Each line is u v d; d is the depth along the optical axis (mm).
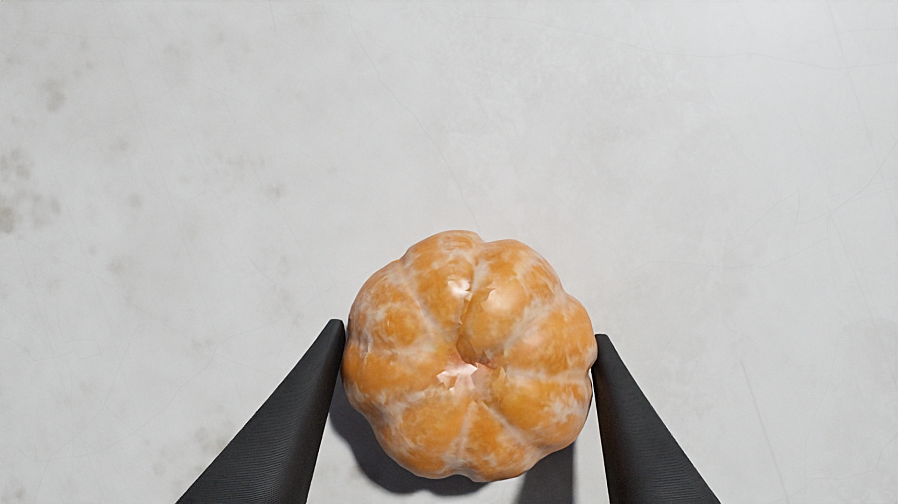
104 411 205
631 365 190
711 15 185
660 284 189
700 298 188
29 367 207
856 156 183
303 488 140
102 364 205
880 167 182
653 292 189
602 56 188
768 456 187
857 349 184
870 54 182
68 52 203
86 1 202
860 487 185
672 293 188
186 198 201
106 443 205
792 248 185
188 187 200
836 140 183
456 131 193
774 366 187
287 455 137
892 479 185
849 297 184
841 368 185
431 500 196
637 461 138
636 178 188
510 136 191
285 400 150
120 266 203
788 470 187
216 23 198
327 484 199
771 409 187
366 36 194
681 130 187
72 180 204
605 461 151
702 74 186
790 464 187
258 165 198
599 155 189
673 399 189
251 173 199
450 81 192
